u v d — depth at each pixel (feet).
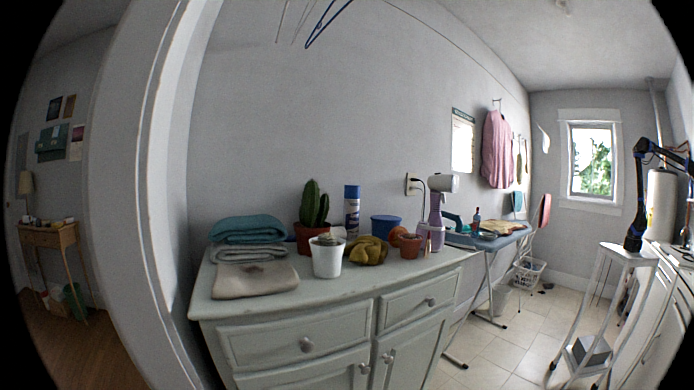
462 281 4.912
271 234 1.869
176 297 1.068
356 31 2.686
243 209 2.263
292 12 2.161
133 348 0.660
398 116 3.246
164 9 0.583
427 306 1.996
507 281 7.031
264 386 1.148
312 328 1.348
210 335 1.006
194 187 1.942
